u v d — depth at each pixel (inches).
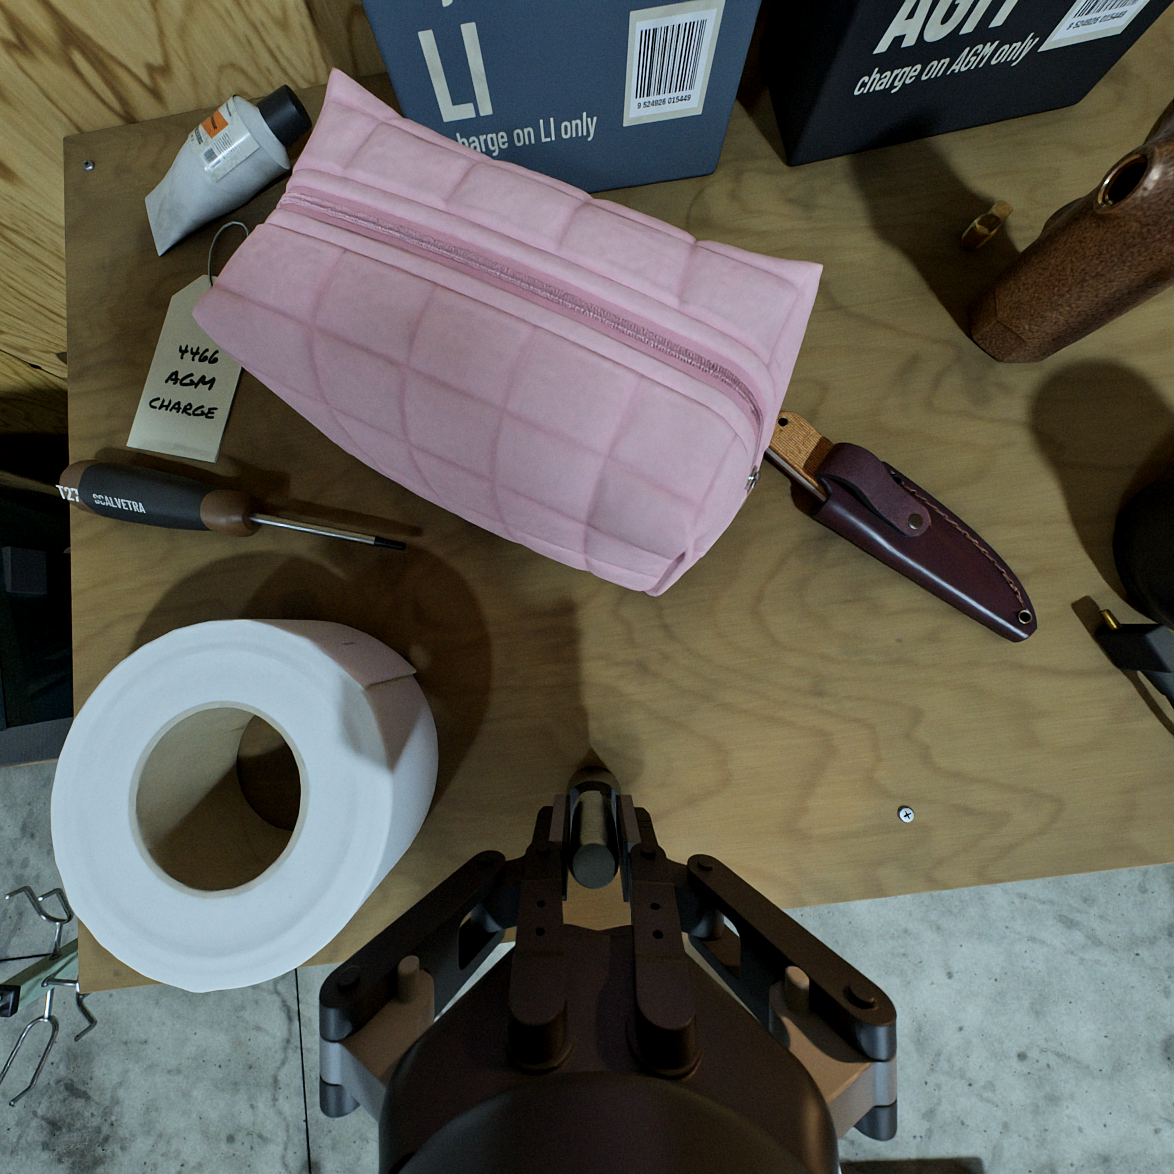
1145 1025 37.94
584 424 4.60
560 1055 3.11
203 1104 41.54
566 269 4.67
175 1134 41.40
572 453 4.75
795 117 9.16
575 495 5.00
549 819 6.64
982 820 8.17
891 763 8.36
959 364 9.09
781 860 8.29
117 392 10.12
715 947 4.89
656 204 9.85
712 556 8.96
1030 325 8.12
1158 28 9.61
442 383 4.85
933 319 9.22
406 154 4.96
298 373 5.39
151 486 8.62
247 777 9.02
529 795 8.67
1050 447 8.81
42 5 8.92
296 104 9.16
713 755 8.56
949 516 8.37
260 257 4.94
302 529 8.93
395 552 9.35
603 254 4.64
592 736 8.72
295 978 42.26
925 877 8.12
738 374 4.72
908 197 9.53
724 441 4.69
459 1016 3.43
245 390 9.94
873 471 7.82
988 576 8.21
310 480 9.62
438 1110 2.82
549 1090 2.12
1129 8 7.86
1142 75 9.52
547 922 4.11
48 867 44.72
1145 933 38.66
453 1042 3.24
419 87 7.66
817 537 8.88
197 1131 41.32
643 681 8.78
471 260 4.78
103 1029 42.76
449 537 9.31
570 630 8.97
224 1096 41.51
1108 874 39.30
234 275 5.00
